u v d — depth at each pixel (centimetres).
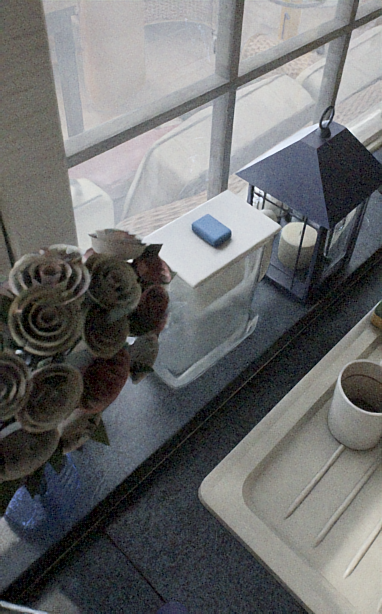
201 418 80.3
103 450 73.7
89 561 68.6
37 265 41.7
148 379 81.3
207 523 72.5
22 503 68.6
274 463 78.9
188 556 69.8
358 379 82.8
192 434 80.5
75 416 45.0
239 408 83.8
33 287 40.0
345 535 73.3
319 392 86.0
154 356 49.5
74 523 67.5
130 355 47.8
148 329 46.0
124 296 46.1
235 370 83.5
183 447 79.0
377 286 103.1
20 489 69.7
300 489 76.8
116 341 44.2
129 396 79.3
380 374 80.7
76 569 67.9
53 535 66.5
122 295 45.8
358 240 105.3
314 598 67.1
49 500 69.0
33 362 52.8
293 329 91.1
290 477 77.8
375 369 80.6
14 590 63.9
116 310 42.9
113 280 43.6
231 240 71.3
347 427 78.2
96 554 69.1
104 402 45.3
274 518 74.0
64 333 40.3
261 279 96.5
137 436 75.4
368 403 85.3
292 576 68.4
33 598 65.7
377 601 68.6
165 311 48.2
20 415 39.9
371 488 77.8
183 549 70.2
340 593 68.7
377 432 77.8
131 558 69.1
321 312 97.9
